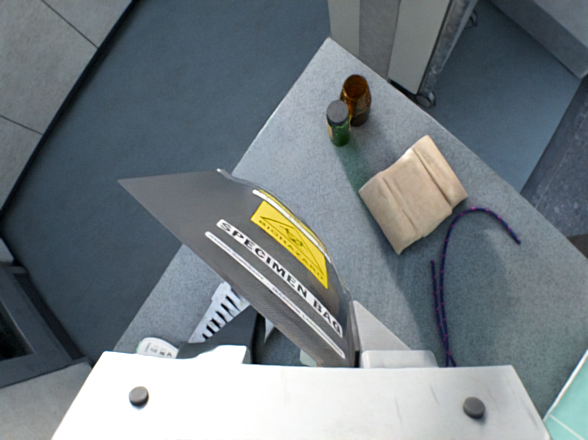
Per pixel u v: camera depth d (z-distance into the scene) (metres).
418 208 0.531
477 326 0.533
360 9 0.991
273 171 0.616
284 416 0.095
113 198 1.702
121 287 1.648
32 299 1.641
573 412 0.450
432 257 0.557
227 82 1.655
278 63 1.620
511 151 1.402
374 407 0.097
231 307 0.571
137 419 0.093
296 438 0.089
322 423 0.093
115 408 0.096
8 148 1.566
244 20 1.674
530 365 0.511
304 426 0.092
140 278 1.635
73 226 1.730
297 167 0.610
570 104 1.369
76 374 1.420
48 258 1.741
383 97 0.596
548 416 0.494
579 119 1.358
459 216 0.550
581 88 1.365
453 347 0.537
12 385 1.128
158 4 1.774
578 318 0.504
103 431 0.089
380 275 0.569
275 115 0.626
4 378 1.122
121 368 0.110
